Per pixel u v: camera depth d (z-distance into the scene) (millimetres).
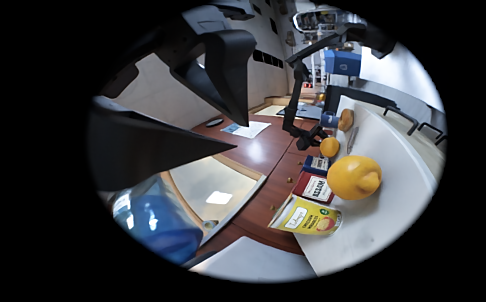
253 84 2049
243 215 270
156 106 618
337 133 333
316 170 273
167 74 500
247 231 196
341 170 76
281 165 511
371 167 51
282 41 1830
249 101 2209
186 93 917
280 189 382
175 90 748
